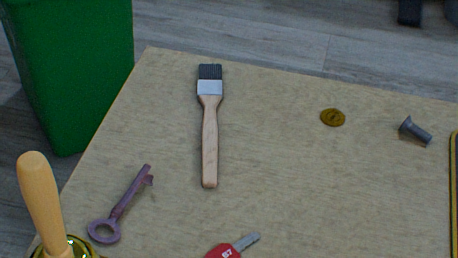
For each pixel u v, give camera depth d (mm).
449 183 543
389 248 491
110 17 1309
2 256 1322
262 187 533
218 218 507
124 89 620
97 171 540
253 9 2043
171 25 1961
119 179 534
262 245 489
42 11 1215
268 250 486
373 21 2015
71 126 1469
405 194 533
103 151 557
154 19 1982
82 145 1533
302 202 522
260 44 1903
